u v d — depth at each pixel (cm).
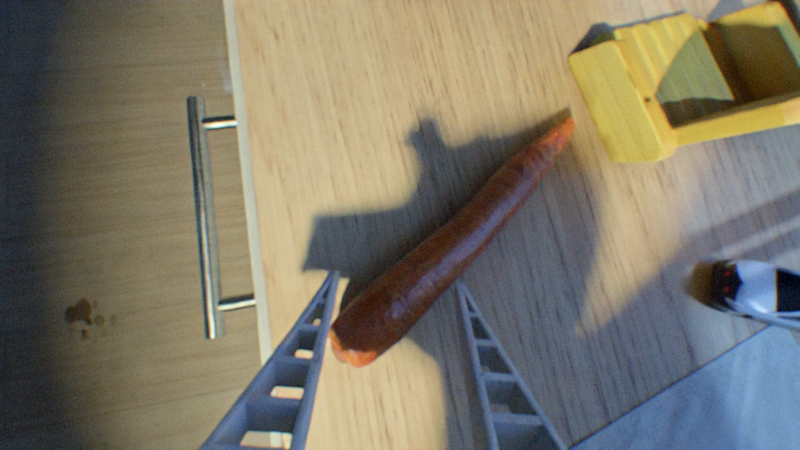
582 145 22.4
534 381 19.4
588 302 20.5
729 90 23.5
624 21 24.6
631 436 19.3
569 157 22.2
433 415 18.5
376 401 18.3
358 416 18.1
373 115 21.3
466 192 21.0
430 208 20.6
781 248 22.6
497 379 13.6
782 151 24.0
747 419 20.2
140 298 86.4
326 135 20.7
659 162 22.8
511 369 14.1
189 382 84.2
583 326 20.2
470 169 21.3
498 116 22.2
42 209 87.8
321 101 21.1
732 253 22.1
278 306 18.7
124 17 99.4
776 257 22.4
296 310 18.7
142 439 81.0
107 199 89.9
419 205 20.5
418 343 19.1
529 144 22.0
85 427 80.3
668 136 19.1
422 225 20.3
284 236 19.4
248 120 20.4
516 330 19.8
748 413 20.2
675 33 23.9
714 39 24.1
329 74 21.5
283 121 20.6
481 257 20.3
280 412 12.0
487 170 21.4
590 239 21.3
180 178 92.8
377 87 21.6
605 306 20.6
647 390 20.0
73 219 88.1
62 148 91.0
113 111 94.2
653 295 21.1
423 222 20.4
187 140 94.8
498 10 23.6
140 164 92.3
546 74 23.1
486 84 22.5
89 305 84.9
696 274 21.6
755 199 23.0
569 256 20.9
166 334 85.5
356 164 20.6
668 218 22.1
